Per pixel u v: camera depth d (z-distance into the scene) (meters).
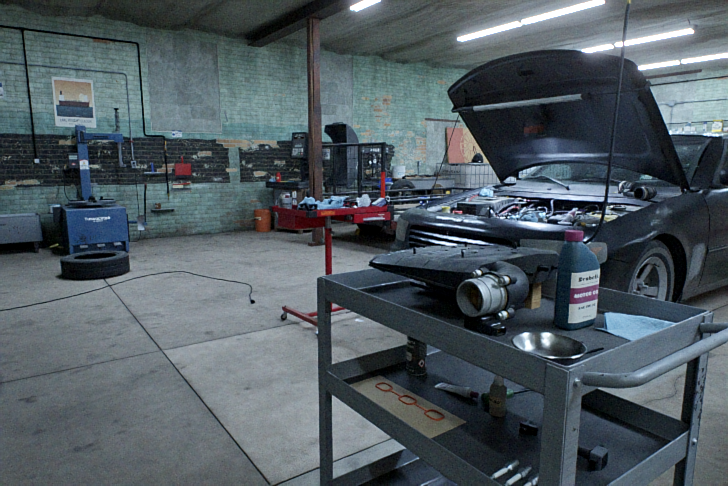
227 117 8.229
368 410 1.304
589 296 1.160
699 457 2.031
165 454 2.052
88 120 7.092
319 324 1.468
